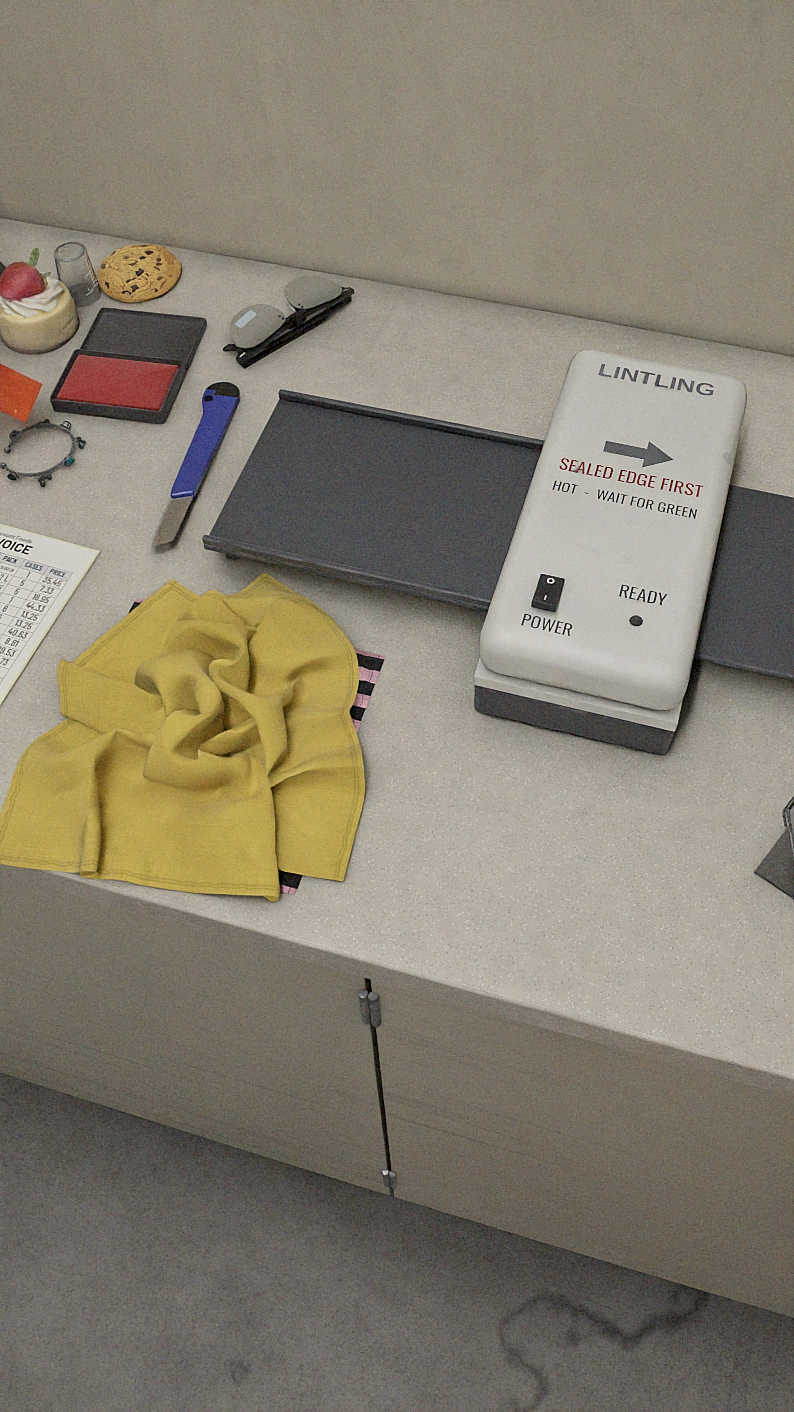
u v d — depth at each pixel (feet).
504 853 2.864
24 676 3.174
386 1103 3.829
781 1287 4.302
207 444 3.586
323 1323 4.966
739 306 3.747
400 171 3.713
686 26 3.122
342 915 2.783
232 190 3.946
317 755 3.008
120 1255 5.124
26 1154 5.364
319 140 3.706
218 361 3.848
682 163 3.428
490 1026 2.997
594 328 3.906
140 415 3.672
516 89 3.395
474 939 2.745
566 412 3.234
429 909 2.788
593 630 2.822
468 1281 5.046
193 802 2.945
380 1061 3.490
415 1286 5.039
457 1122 3.770
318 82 3.551
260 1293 5.033
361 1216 5.199
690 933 2.744
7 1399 4.822
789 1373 4.828
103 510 3.498
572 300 3.910
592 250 3.741
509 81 3.382
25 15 3.641
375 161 3.709
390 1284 5.045
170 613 3.272
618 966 2.703
